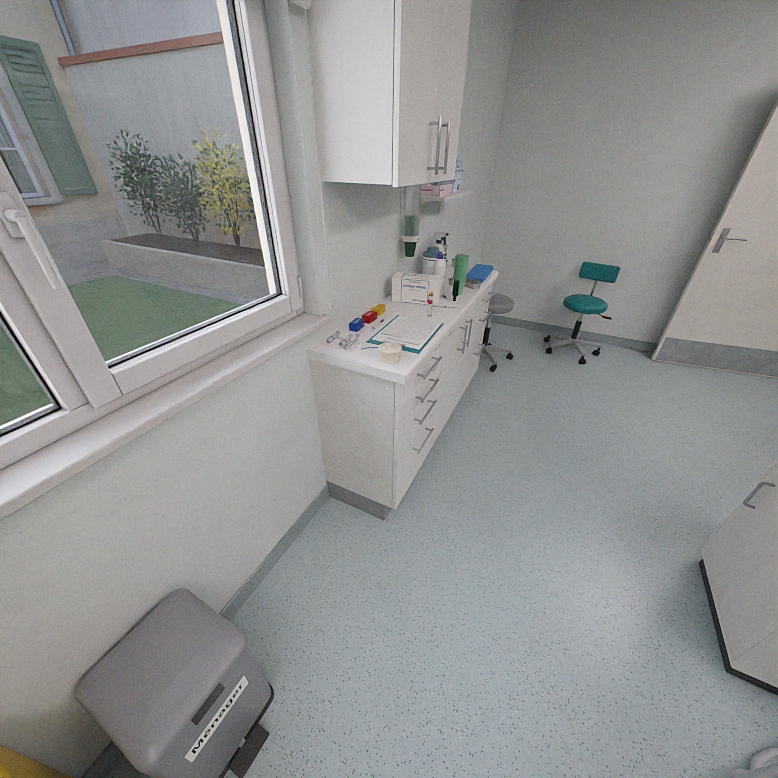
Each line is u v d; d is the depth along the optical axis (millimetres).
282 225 1159
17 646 736
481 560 1576
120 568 900
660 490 1923
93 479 785
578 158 2855
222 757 985
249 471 1250
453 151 1428
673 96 2463
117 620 931
